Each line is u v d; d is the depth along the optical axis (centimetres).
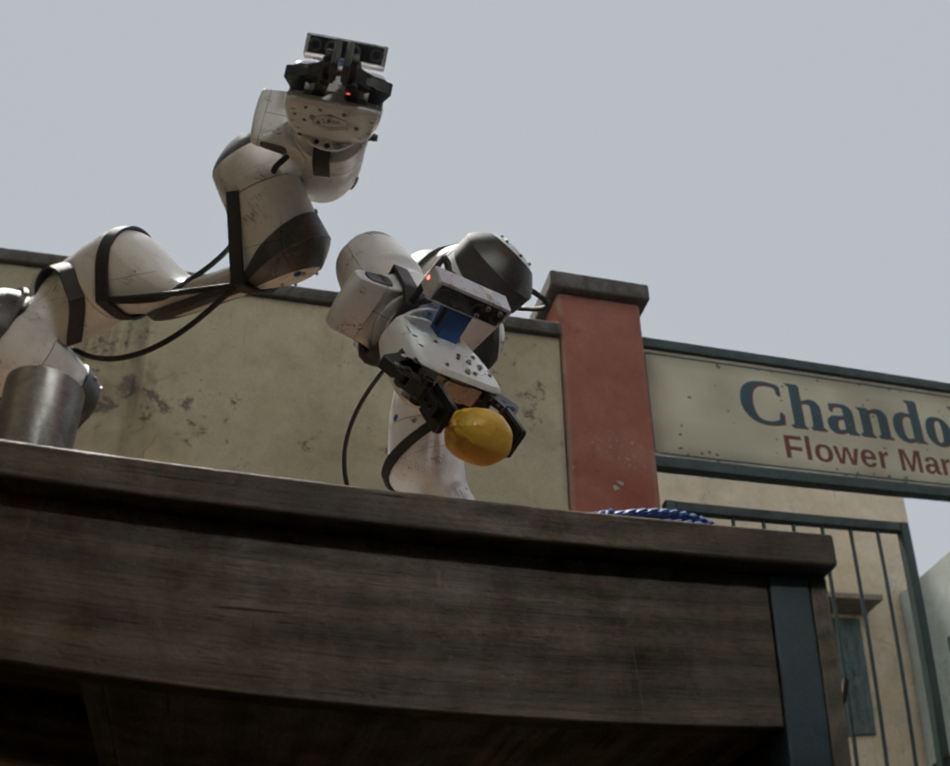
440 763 81.7
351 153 126.6
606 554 80.9
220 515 76.4
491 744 77.9
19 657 67.7
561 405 367.7
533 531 79.4
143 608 71.8
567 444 359.8
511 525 79.3
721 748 80.1
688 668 78.0
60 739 105.8
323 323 365.6
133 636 70.5
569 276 397.0
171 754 81.6
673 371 393.7
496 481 345.7
